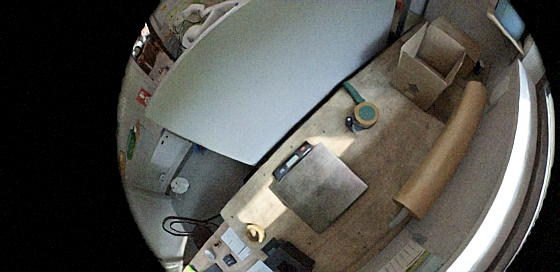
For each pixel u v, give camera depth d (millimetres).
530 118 291
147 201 1038
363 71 980
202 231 1113
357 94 889
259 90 579
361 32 783
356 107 860
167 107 294
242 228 751
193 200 1637
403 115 894
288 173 782
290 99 773
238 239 859
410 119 887
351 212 770
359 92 941
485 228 228
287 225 759
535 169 221
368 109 852
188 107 365
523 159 259
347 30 694
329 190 754
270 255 594
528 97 314
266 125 764
